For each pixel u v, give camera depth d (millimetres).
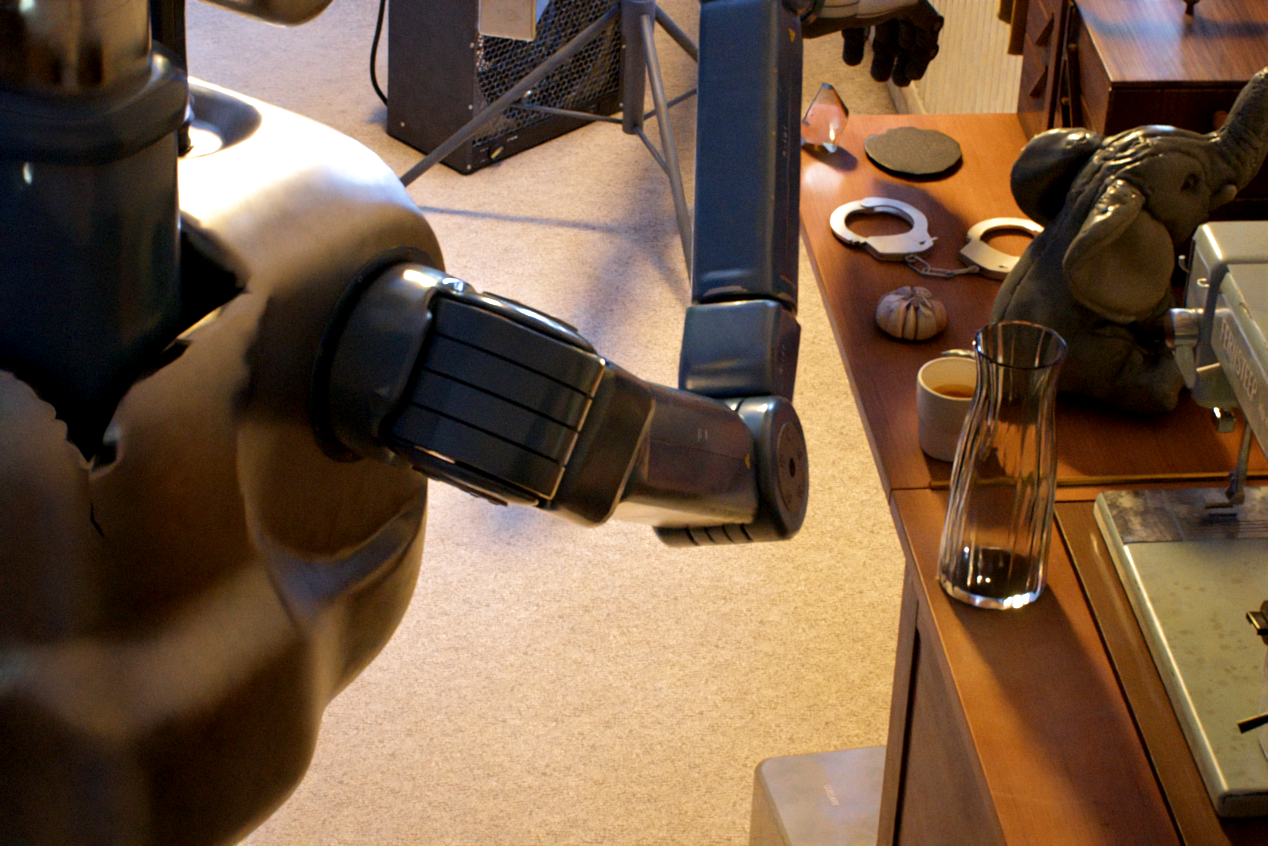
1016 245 2993
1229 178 2711
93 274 2015
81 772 2113
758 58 2747
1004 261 2949
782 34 2763
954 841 2536
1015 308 2748
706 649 3765
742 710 3675
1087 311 2721
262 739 2201
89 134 1958
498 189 4623
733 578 3881
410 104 4676
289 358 2171
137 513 2067
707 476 2477
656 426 2380
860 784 3375
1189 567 2540
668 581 3870
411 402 2188
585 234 4530
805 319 4369
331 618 2273
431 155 4511
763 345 2663
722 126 2744
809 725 3658
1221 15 2945
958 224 3020
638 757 3599
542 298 4385
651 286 4423
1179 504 2609
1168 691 2436
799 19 2801
